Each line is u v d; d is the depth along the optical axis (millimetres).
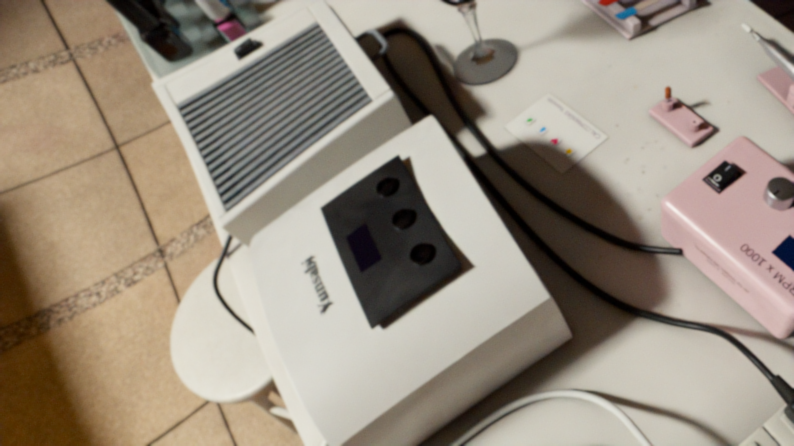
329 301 321
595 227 460
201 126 398
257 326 409
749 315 447
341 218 342
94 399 1040
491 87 517
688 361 430
